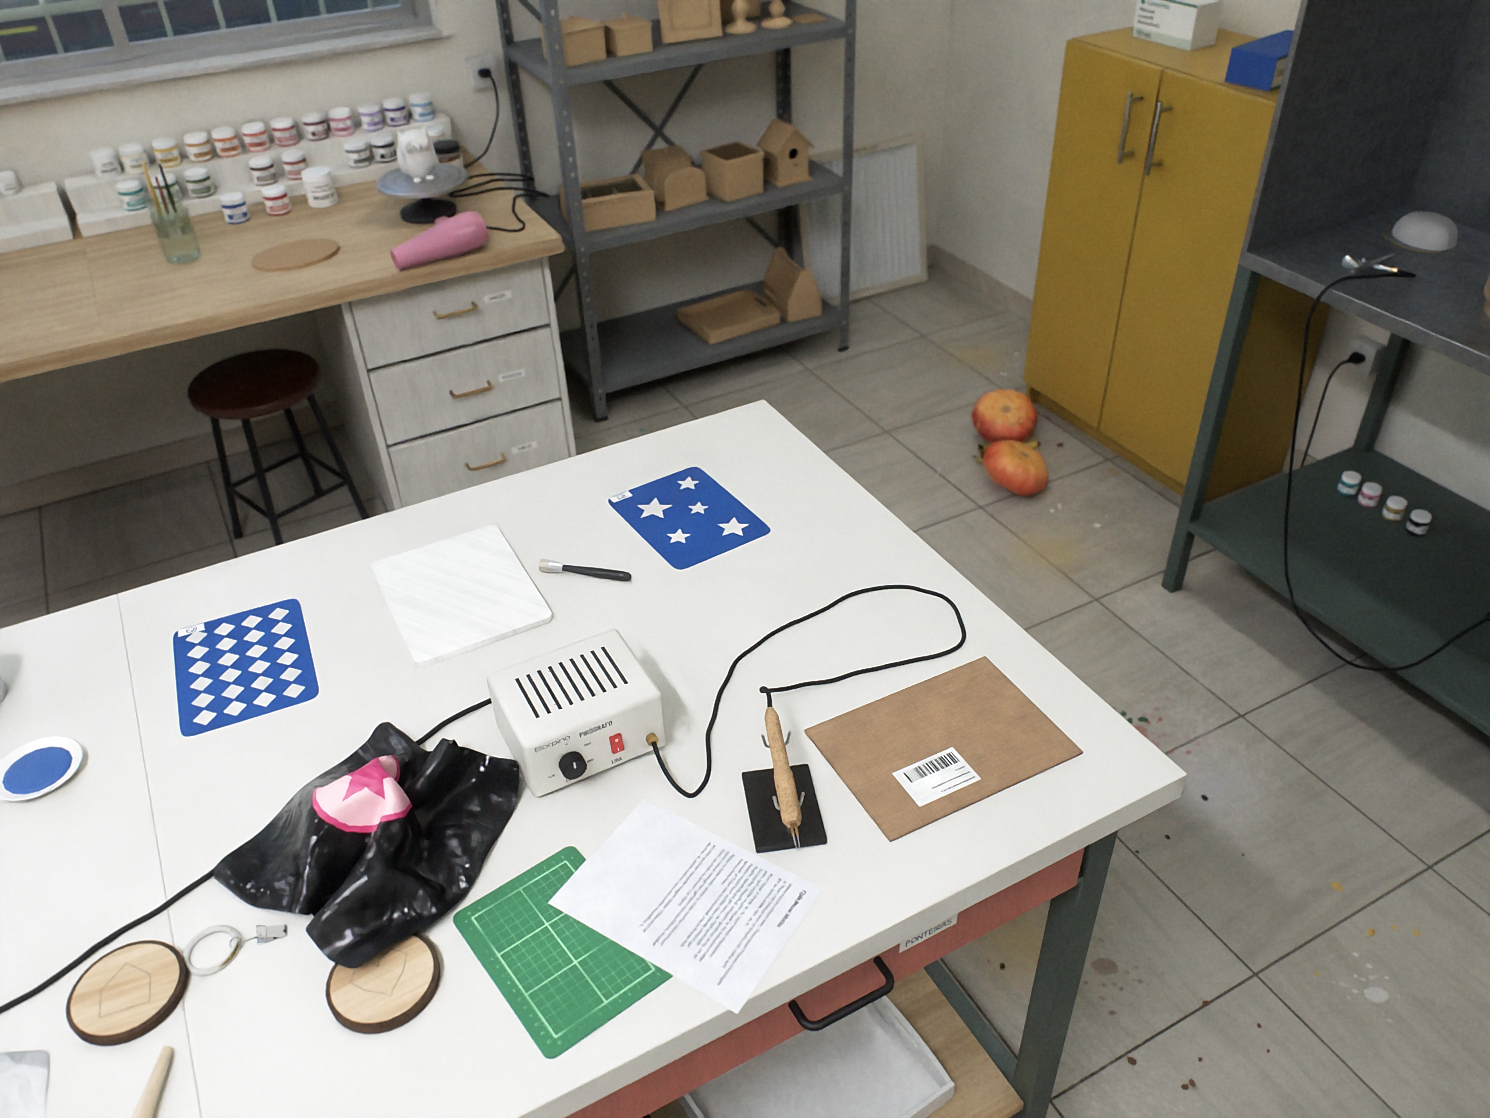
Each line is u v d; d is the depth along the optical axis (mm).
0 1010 1001
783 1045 1671
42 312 2477
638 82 3442
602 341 3681
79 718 1290
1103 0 3240
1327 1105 1799
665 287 3857
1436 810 2247
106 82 2786
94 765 1233
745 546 1504
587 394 3656
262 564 1506
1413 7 2142
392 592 1437
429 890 1069
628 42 3024
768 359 3802
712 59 3081
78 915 1082
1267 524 2650
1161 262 2832
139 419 3264
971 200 4039
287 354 2913
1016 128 3720
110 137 2871
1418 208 2430
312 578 1479
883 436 3401
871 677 1302
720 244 3872
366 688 1314
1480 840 2188
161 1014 986
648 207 3271
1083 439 3352
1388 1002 1933
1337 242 2307
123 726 1278
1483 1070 1836
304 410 3472
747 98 3639
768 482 1620
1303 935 2038
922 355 3791
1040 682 1287
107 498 3271
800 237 3939
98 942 1051
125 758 1239
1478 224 2330
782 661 1327
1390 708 2466
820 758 1208
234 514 3048
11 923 1077
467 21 3125
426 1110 923
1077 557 2914
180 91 2891
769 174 3520
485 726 1260
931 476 3225
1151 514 3050
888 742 1218
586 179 3525
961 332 3911
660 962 1019
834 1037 1678
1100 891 1322
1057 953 1386
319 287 2534
